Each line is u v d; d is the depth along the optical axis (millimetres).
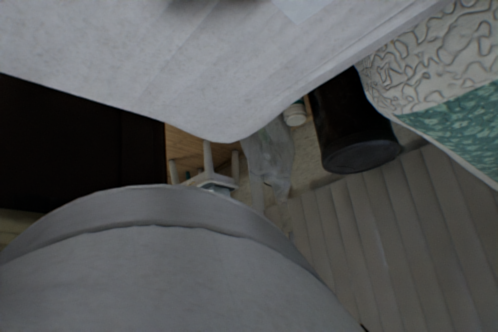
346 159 1217
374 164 1295
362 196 1416
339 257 1434
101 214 55
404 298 1232
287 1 248
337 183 1504
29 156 456
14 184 433
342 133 1174
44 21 240
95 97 323
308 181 1686
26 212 391
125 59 282
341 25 276
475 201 1140
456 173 1196
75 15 238
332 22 272
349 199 1458
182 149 1891
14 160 443
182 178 2247
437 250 1189
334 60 313
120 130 565
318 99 1277
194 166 2106
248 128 408
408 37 361
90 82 301
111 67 288
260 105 367
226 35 271
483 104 362
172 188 71
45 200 406
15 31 244
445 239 1183
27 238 55
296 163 1758
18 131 458
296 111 1303
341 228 1451
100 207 59
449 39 331
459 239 1150
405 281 1243
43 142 475
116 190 70
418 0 263
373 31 287
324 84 1263
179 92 330
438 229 1202
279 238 65
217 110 365
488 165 517
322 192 1547
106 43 264
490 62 319
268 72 318
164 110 354
